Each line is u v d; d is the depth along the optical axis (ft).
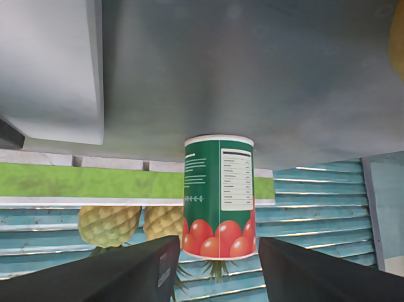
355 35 0.231
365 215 4.341
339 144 0.722
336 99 0.387
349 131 0.576
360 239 4.125
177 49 0.261
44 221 2.266
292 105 0.418
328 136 0.628
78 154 0.983
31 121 0.391
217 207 0.569
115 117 0.499
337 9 0.199
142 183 1.078
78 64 0.215
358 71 0.299
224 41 0.246
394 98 0.378
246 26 0.223
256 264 3.128
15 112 0.347
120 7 0.202
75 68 0.222
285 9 0.201
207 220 0.568
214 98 0.394
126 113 0.473
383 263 4.127
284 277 0.207
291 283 0.187
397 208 5.094
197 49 0.261
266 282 0.286
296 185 3.746
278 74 0.311
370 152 0.843
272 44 0.249
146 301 0.187
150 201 1.074
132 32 0.234
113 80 0.335
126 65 0.295
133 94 0.382
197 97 0.391
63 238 2.299
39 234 2.237
